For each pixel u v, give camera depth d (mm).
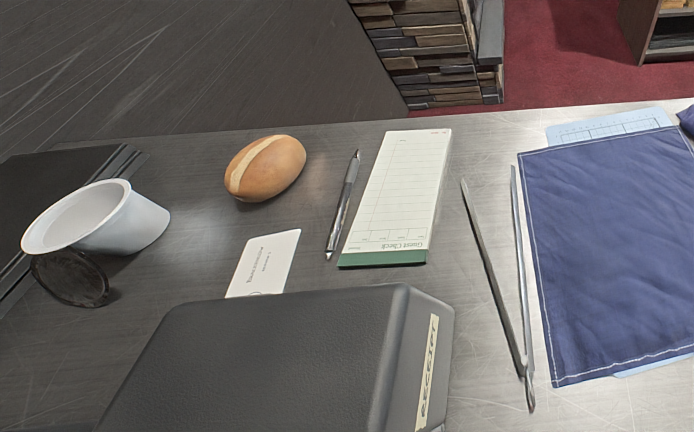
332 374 153
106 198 318
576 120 427
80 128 440
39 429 214
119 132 482
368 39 1264
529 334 253
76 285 278
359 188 363
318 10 969
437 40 1294
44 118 409
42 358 262
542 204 345
